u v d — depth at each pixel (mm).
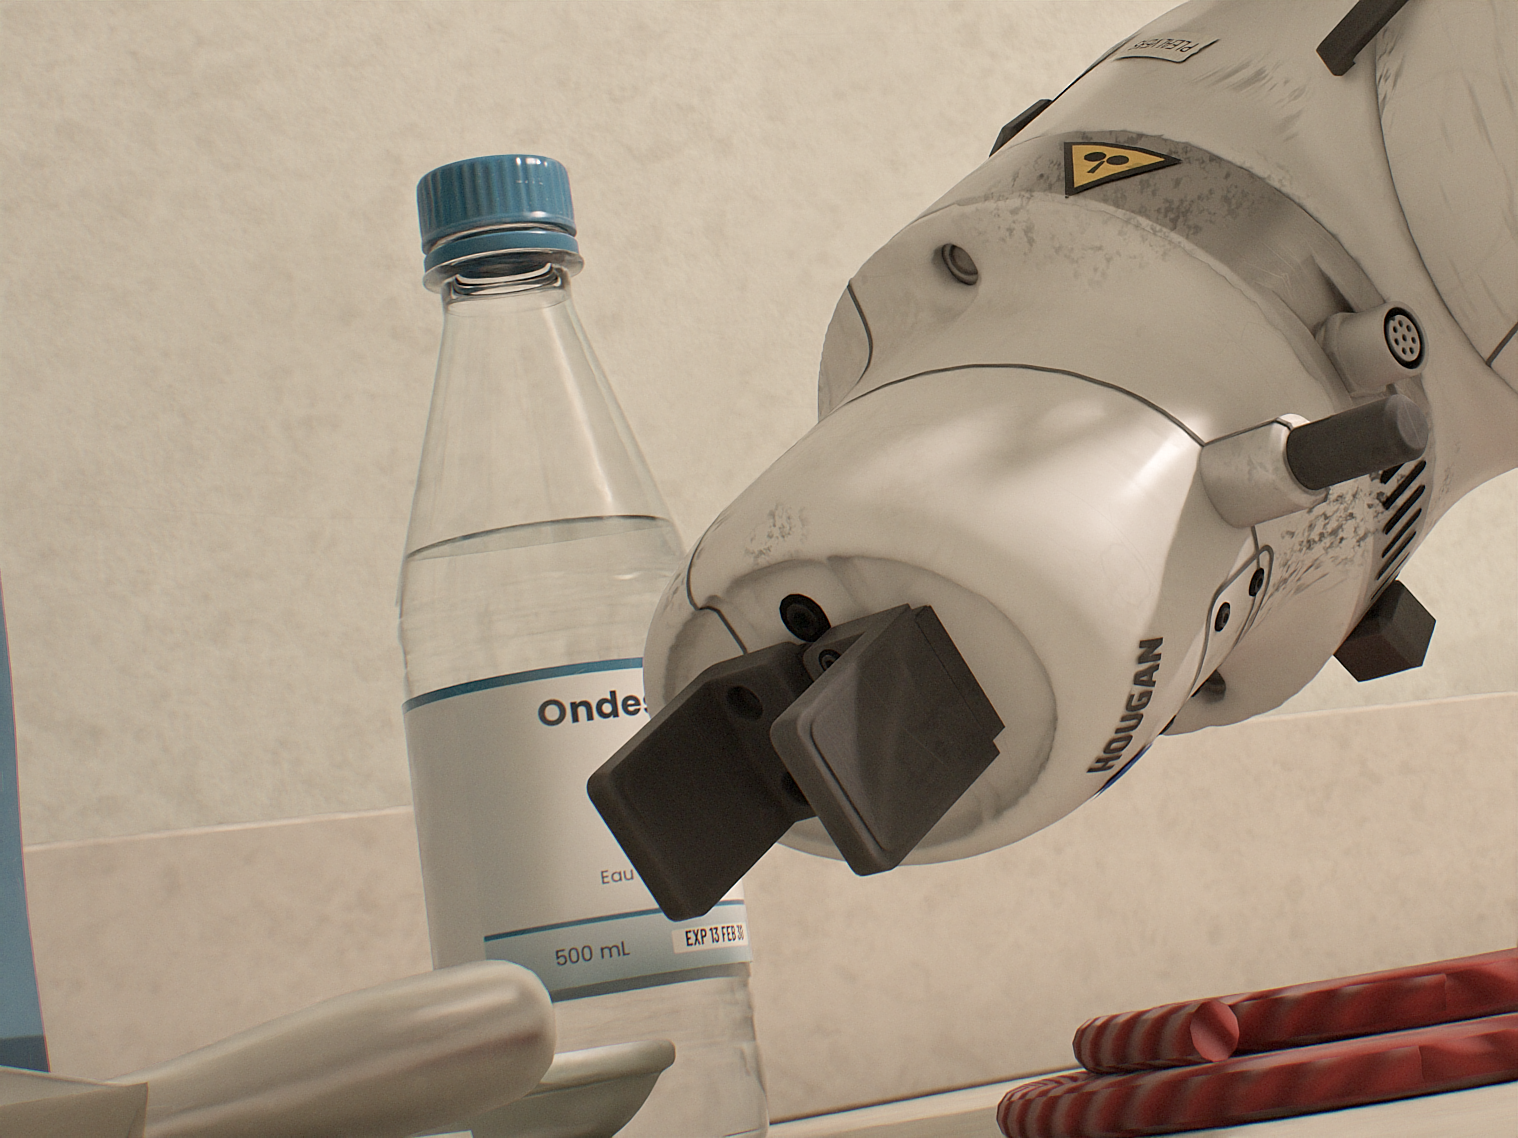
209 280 827
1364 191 417
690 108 930
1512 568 1078
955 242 412
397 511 841
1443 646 1050
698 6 941
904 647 364
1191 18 457
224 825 770
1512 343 415
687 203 920
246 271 833
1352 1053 415
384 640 829
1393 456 365
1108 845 923
